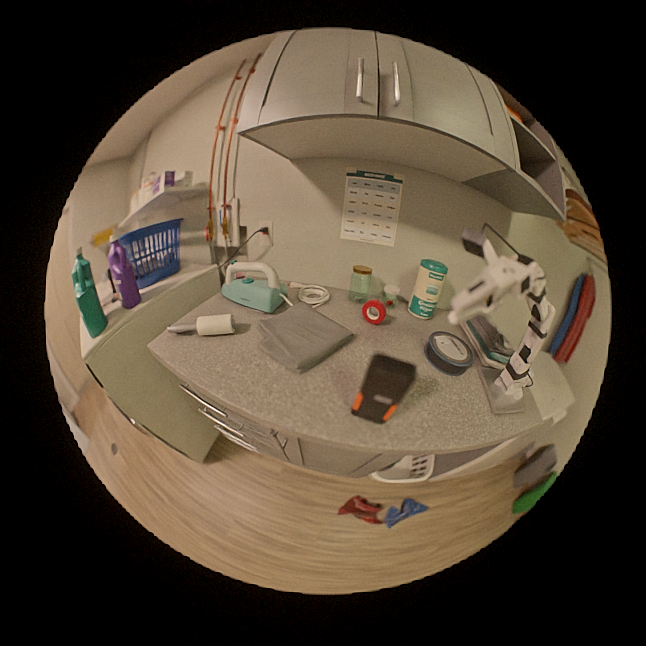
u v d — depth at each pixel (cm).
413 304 58.1
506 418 20.2
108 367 20.1
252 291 51.3
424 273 51.4
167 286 48.7
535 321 18.2
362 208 56.9
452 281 60.9
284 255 73.5
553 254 31.1
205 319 38.4
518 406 20.6
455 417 24.5
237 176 58.0
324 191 56.7
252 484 59.3
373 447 21.6
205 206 68.0
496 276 14.1
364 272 57.2
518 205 27.2
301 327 45.2
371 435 23.4
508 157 11.7
